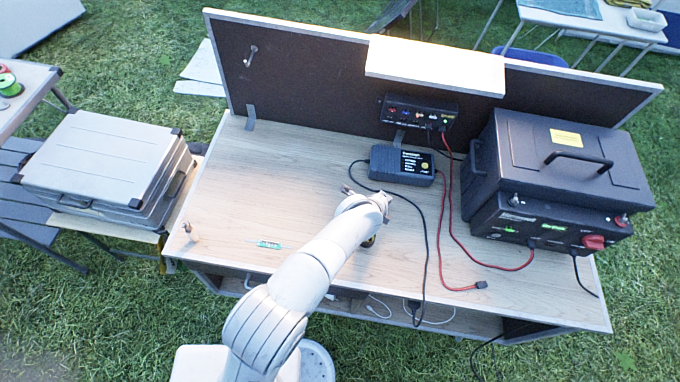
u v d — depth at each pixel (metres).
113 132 1.085
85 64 2.129
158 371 1.308
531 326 1.053
